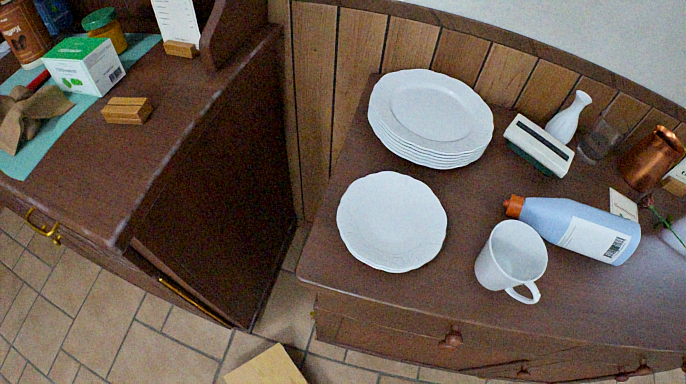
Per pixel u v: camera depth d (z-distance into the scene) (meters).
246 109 0.587
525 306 0.346
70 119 0.392
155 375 0.907
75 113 0.401
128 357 0.928
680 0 0.288
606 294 0.352
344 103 0.713
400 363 1.006
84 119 0.394
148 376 0.900
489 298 0.353
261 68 0.596
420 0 0.475
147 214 0.370
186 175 0.445
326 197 0.430
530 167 0.487
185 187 0.449
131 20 0.600
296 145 0.885
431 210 0.399
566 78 0.484
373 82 0.591
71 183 0.324
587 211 0.341
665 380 0.876
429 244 0.369
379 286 0.360
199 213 0.510
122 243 0.302
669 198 0.471
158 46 0.517
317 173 0.965
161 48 0.512
